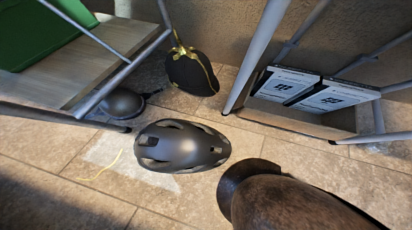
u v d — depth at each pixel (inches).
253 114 15.87
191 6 16.14
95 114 19.43
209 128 13.84
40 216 13.71
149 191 14.96
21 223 13.41
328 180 15.84
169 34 17.15
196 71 16.38
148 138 12.87
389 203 14.83
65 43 13.91
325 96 15.18
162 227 13.47
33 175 15.51
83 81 11.76
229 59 23.47
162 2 13.87
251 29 16.79
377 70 17.28
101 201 14.43
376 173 16.32
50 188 14.92
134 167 16.14
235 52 21.42
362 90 13.05
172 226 13.52
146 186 15.19
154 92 21.50
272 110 20.24
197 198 14.72
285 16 14.23
